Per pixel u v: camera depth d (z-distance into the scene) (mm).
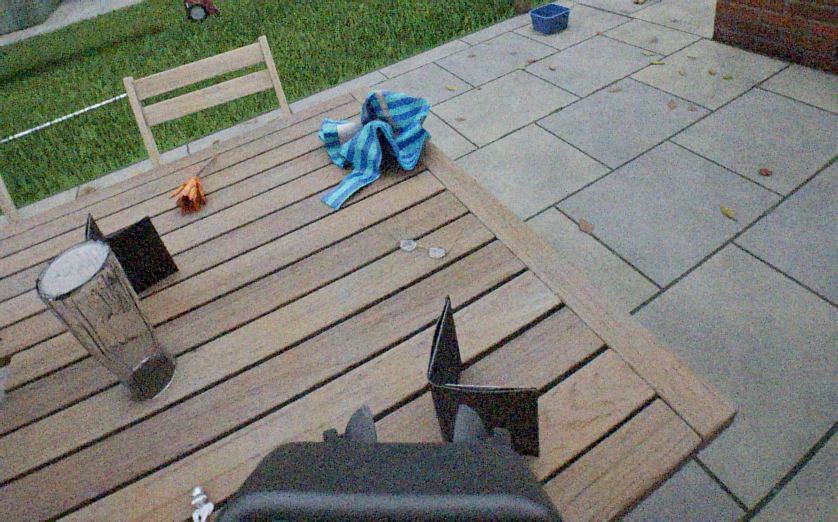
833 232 1303
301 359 560
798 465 863
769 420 947
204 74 1432
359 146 850
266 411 512
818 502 802
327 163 917
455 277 622
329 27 3882
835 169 1503
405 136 883
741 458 901
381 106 931
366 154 845
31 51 5065
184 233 813
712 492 865
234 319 632
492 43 2971
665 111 2000
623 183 1687
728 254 1333
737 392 1013
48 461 497
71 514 442
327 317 606
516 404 381
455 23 3319
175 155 2545
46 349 639
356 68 2974
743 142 1726
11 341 663
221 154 1026
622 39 2663
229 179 934
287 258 714
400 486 65
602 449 410
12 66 4523
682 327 1181
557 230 1567
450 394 390
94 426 525
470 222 703
